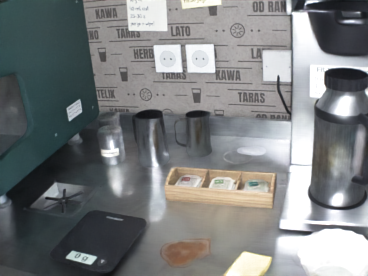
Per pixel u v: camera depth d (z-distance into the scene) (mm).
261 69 1182
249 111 1248
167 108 1334
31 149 1035
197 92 1277
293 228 828
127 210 969
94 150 1283
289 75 1140
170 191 980
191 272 761
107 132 1149
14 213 990
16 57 953
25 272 791
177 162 1165
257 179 990
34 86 1029
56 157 1262
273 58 1134
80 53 1221
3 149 1027
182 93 1295
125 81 1341
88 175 1140
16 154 980
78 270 788
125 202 1001
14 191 1090
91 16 1280
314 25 729
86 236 859
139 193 1034
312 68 906
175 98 1310
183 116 1310
